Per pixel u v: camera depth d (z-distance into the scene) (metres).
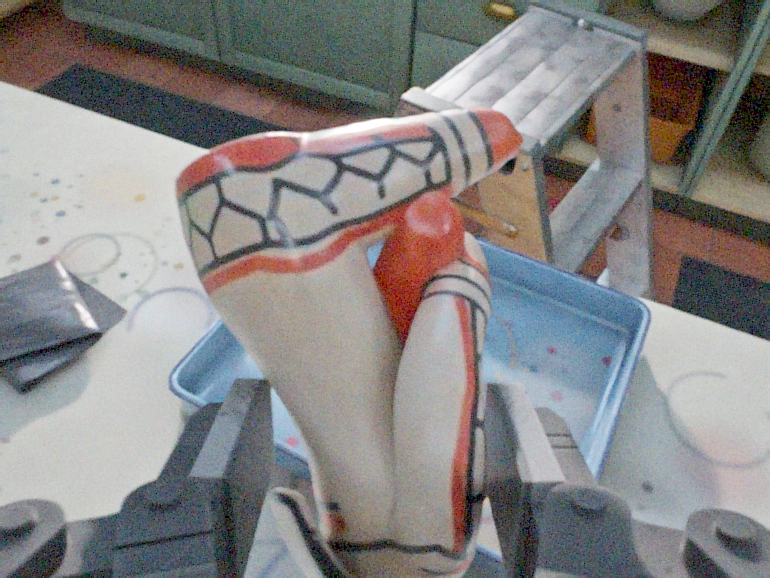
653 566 0.089
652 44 1.637
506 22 1.709
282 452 0.454
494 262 0.602
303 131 2.150
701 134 1.768
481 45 1.792
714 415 0.531
